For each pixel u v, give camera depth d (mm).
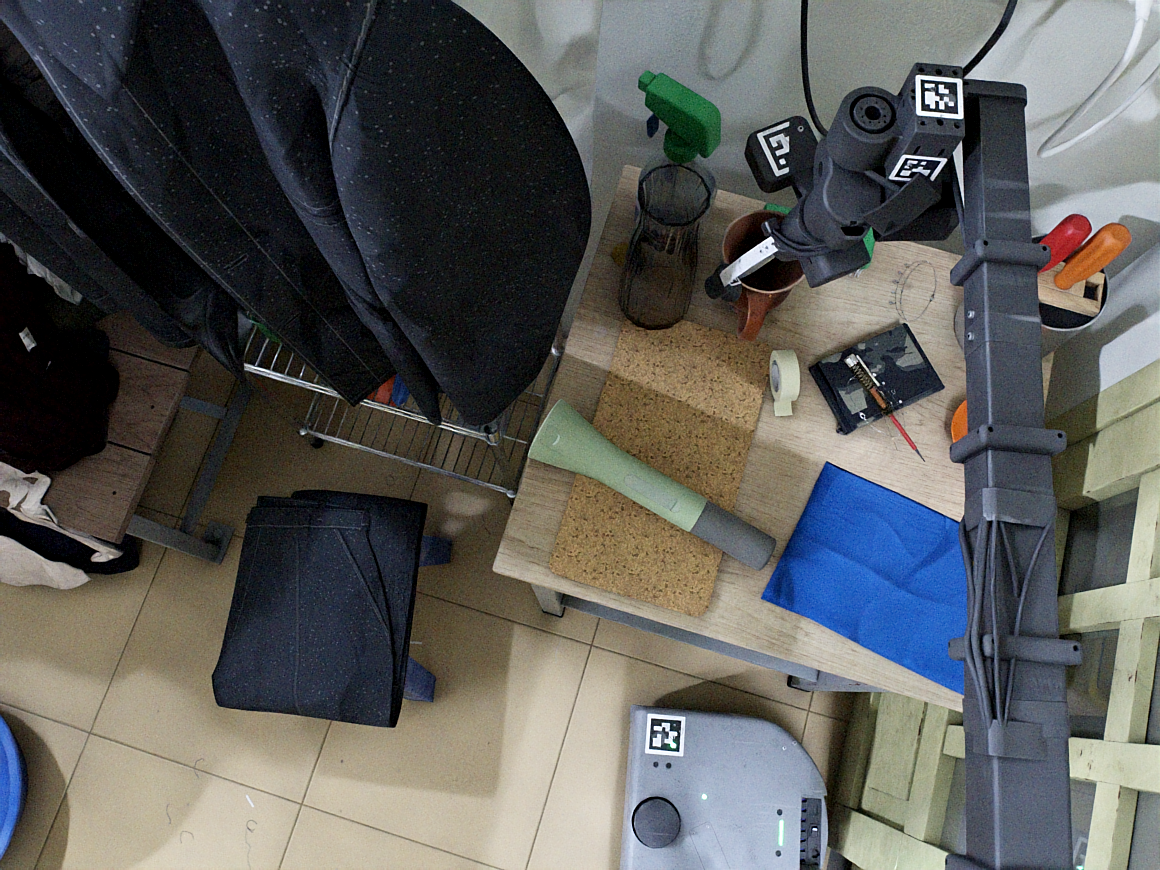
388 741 1581
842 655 926
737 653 1428
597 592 941
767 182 735
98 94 502
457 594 1650
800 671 1422
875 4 786
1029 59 792
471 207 624
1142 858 955
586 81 799
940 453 984
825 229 668
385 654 1357
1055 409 1117
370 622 1368
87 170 729
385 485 1701
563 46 736
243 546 1407
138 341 1347
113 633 1624
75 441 1261
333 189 592
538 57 725
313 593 1377
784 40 859
